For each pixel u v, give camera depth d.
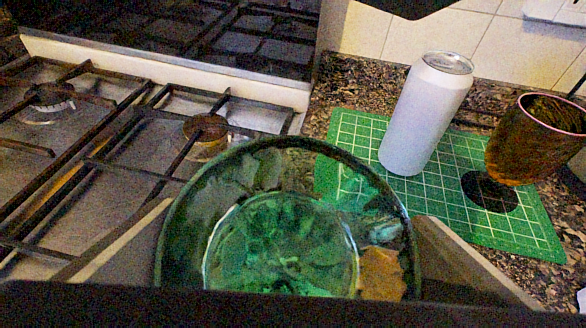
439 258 0.087
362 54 0.558
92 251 0.070
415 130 0.355
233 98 0.576
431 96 0.322
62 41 0.596
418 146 0.369
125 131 0.490
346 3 0.505
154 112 0.503
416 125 0.351
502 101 0.543
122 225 0.084
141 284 0.085
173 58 0.566
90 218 0.391
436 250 0.089
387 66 0.545
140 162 0.465
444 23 0.494
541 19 0.462
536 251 0.351
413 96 0.336
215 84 0.581
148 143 0.495
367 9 0.504
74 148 0.451
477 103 0.556
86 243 0.367
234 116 0.563
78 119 0.521
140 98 0.578
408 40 0.524
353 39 0.543
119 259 0.072
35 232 0.372
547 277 0.332
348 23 0.526
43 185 0.421
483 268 0.076
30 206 0.396
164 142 0.500
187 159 0.477
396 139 0.380
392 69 0.546
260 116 0.570
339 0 0.504
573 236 0.373
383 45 0.540
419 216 0.108
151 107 0.545
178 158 0.430
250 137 0.494
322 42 0.559
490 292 0.068
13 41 0.602
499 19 0.474
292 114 0.569
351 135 0.470
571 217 0.394
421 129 0.351
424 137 0.358
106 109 0.546
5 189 0.411
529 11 0.436
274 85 0.558
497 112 0.555
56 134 0.492
